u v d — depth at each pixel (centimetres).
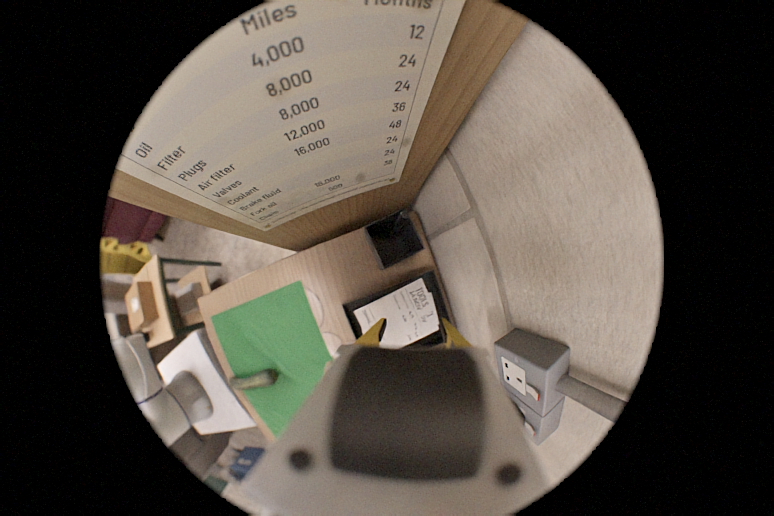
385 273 35.2
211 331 30.8
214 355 35.4
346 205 26.3
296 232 28.6
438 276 36.0
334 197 21.6
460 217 24.4
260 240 24.6
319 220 27.9
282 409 31.2
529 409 11.6
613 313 5.7
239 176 10.2
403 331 34.1
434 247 37.7
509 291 18.5
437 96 9.7
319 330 33.4
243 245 102.4
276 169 11.9
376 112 10.1
